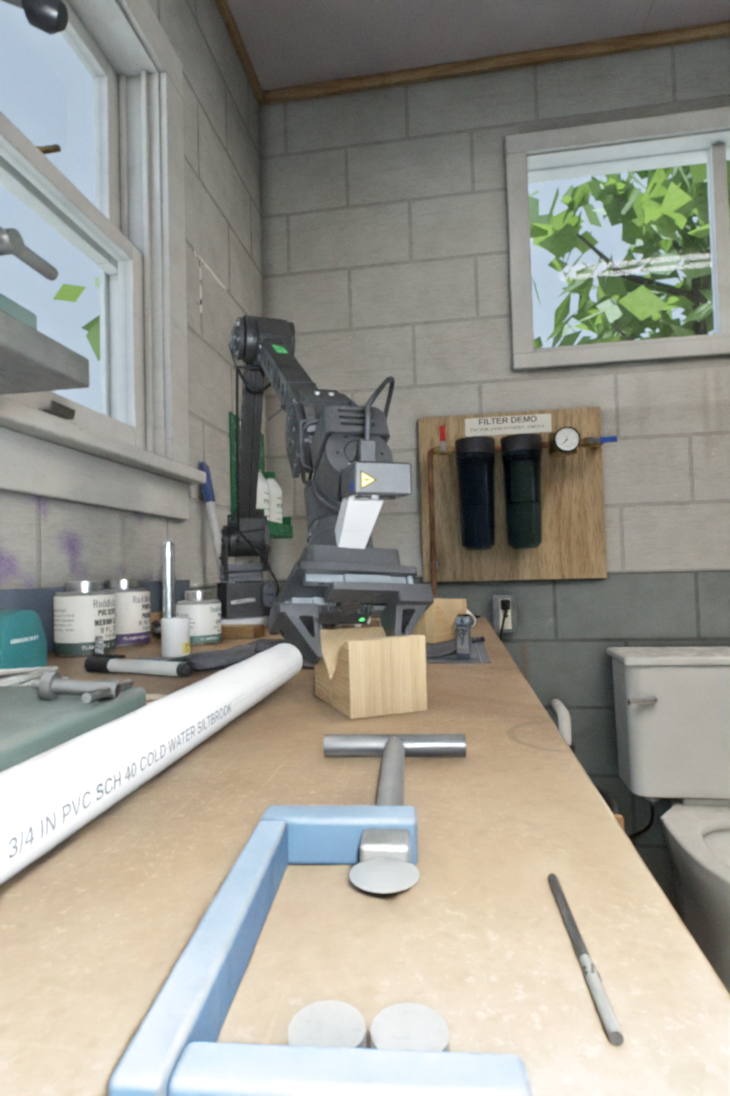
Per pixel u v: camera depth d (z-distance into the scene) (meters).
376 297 1.981
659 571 1.826
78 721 0.340
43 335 0.358
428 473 1.850
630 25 1.834
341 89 2.002
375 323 1.979
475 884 0.203
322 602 0.526
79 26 1.180
